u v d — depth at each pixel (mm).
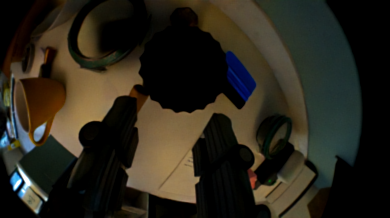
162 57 153
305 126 214
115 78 160
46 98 87
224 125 61
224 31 161
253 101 213
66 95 147
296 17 54
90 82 153
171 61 162
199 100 104
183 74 170
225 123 62
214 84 101
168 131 202
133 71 162
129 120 56
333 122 85
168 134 204
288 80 169
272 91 215
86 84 152
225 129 59
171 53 153
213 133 65
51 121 121
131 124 61
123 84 165
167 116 193
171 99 133
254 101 213
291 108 236
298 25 62
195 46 110
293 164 187
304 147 305
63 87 138
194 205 1451
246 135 238
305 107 171
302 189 275
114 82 162
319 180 286
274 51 143
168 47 131
